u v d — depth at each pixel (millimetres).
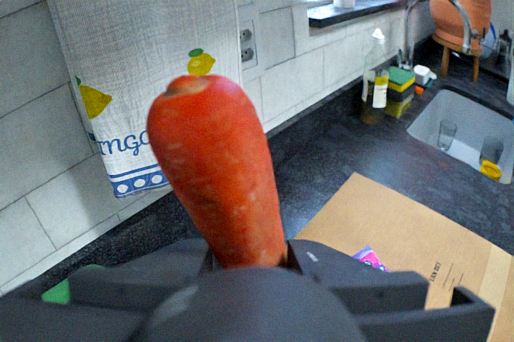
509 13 923
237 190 113
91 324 85
